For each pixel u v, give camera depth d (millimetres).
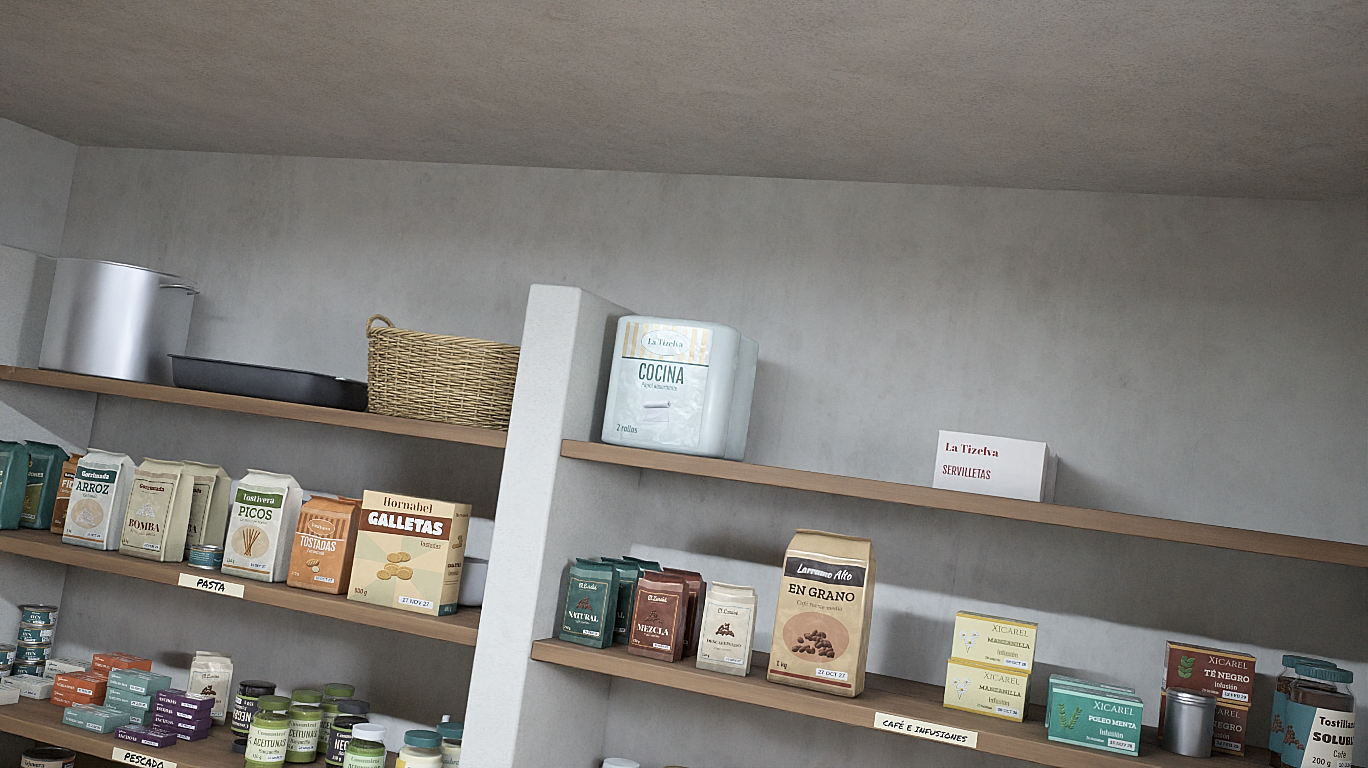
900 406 2233
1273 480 2010
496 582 2032
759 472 1909
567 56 1827
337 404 2422
